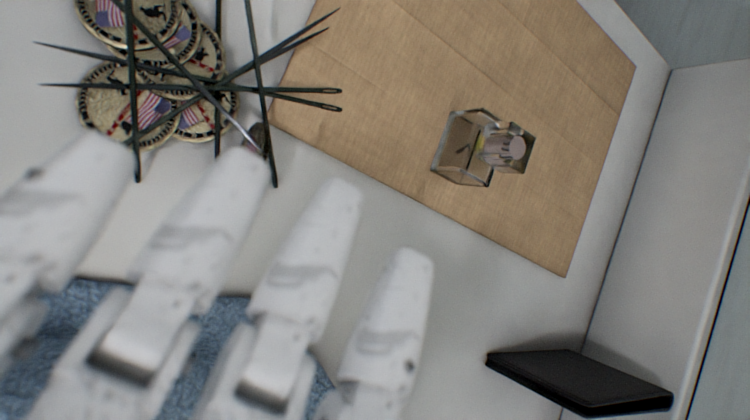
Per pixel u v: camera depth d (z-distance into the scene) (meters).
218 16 0.234
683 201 0.413
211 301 0.076
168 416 0.201
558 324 0.415
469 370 0.362
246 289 0.263
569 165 0.396
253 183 0.085
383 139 0.297
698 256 0.387
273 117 0.258
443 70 0.316
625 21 0.424
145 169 0.230
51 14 0.205
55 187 0.067
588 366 0.377
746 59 0.416
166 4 0.219
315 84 0.269
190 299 0.073
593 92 0.404
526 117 0.363
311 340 0.086
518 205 0.368
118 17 0.210
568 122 0.390
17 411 0.167
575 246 0.412
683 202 0.412
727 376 0.358
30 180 0.066
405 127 0.304
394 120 0.299
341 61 0.276
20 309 0.060
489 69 0.338
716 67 0.435
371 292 0.095
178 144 0.237
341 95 0.278
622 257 0.437
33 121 0.205
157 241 0.074
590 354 0.426
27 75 0.202
